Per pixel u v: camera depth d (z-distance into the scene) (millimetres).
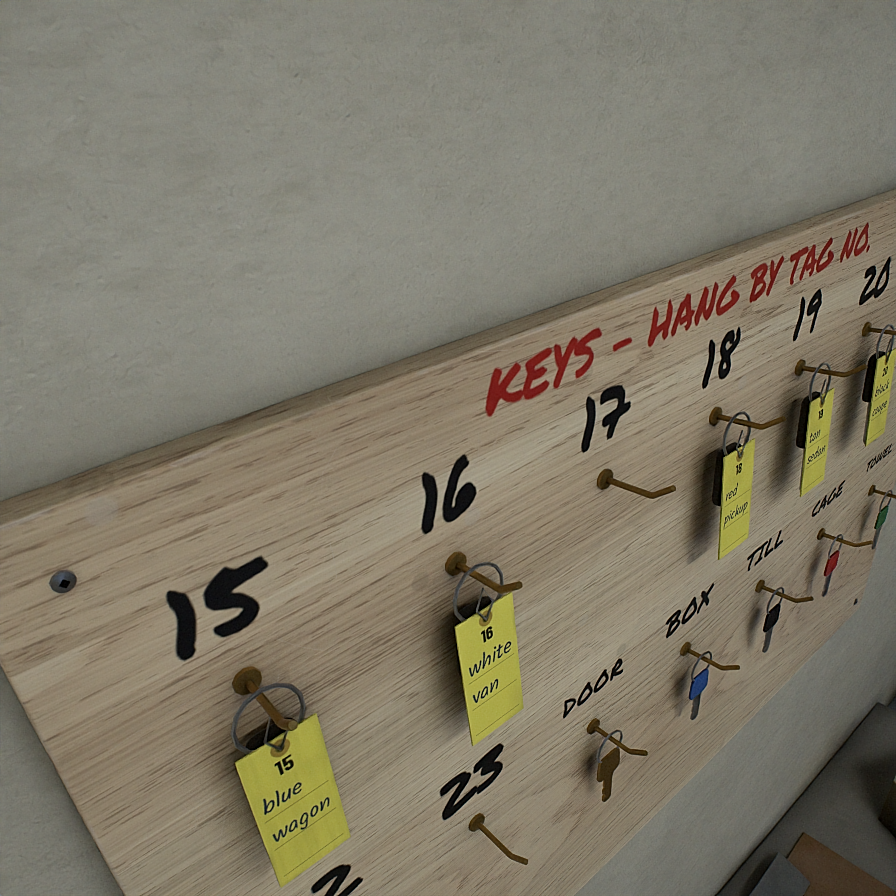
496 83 276
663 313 370
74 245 203
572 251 336
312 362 267
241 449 240
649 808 611
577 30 293
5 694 234
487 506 332
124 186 206
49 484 219
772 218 442
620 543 422
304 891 344
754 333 440
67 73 187
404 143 260
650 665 509
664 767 599
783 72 397
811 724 956
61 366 212
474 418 307
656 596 477
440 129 267
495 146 286
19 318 200
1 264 193
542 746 447
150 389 231
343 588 292
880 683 1169
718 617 560
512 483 338
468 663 327
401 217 270
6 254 193
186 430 244
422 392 283
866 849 984
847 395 576
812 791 1070
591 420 360
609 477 383
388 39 242
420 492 301
